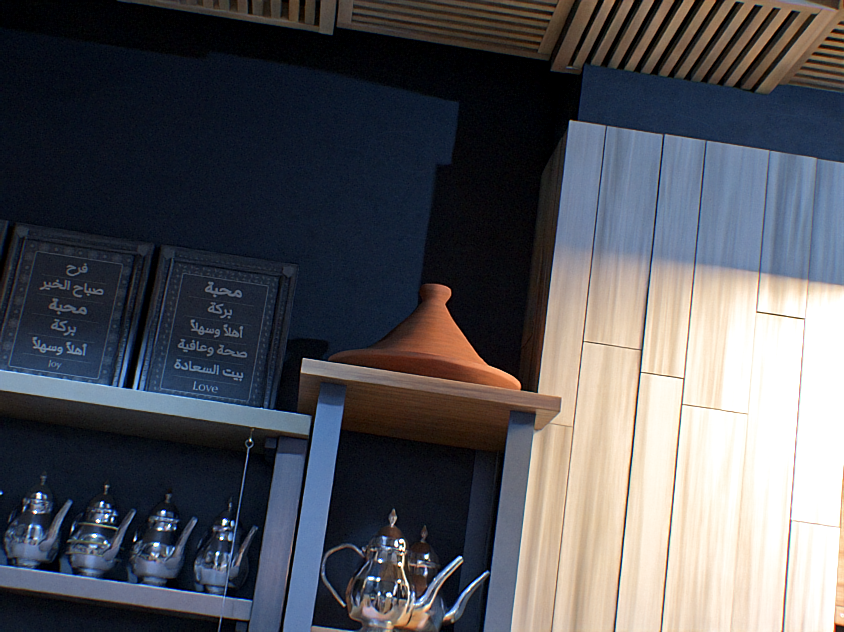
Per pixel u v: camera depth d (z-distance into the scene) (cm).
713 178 333.8
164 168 364.1
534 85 376.3
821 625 313.2
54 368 343.5
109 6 372.6
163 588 310.3
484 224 367.0
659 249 329.1
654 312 325.8
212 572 321.4
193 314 352.0
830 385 325.4
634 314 325.8
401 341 315.4
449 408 308.8
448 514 350.1
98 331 348.1
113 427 339.4
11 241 353.7
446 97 373.8
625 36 323.6
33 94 365.9
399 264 363.1
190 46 371.8
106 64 369.1
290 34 374.5
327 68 373.2
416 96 373.3
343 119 370.5
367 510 348.9
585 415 319.9
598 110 337.5
